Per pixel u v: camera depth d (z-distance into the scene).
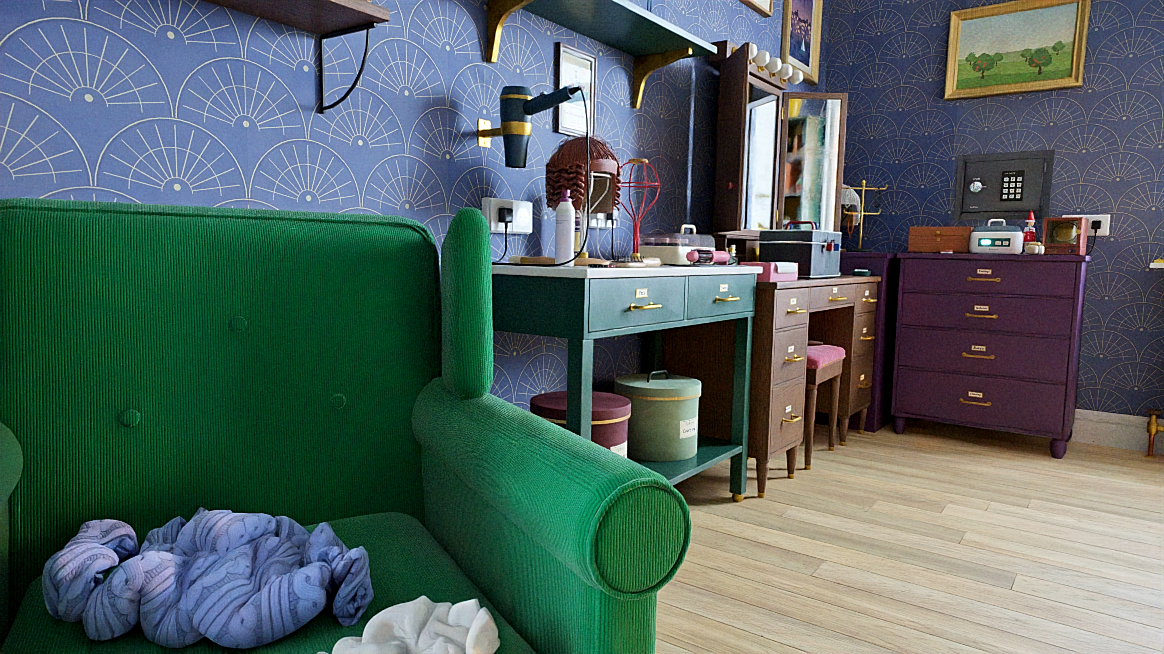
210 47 1.396
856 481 2.803
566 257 1.819
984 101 3.659
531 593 0.822
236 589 0.722
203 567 0.770
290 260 1.102
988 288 3.304
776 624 1.708
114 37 1.269
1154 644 1.685
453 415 1.039
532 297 1.782
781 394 2.602
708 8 2.946
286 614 0.730
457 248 1.074
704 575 1.954
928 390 3.473
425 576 0.890
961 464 3.076
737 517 2.387
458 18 1.885
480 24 1.948
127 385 0.997
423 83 1.807
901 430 3.563
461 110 1.914
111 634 0.720
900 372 3.539
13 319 0.945
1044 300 3.187
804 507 2.498
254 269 1.075
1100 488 2.810
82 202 1.018
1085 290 3.471
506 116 1.882
